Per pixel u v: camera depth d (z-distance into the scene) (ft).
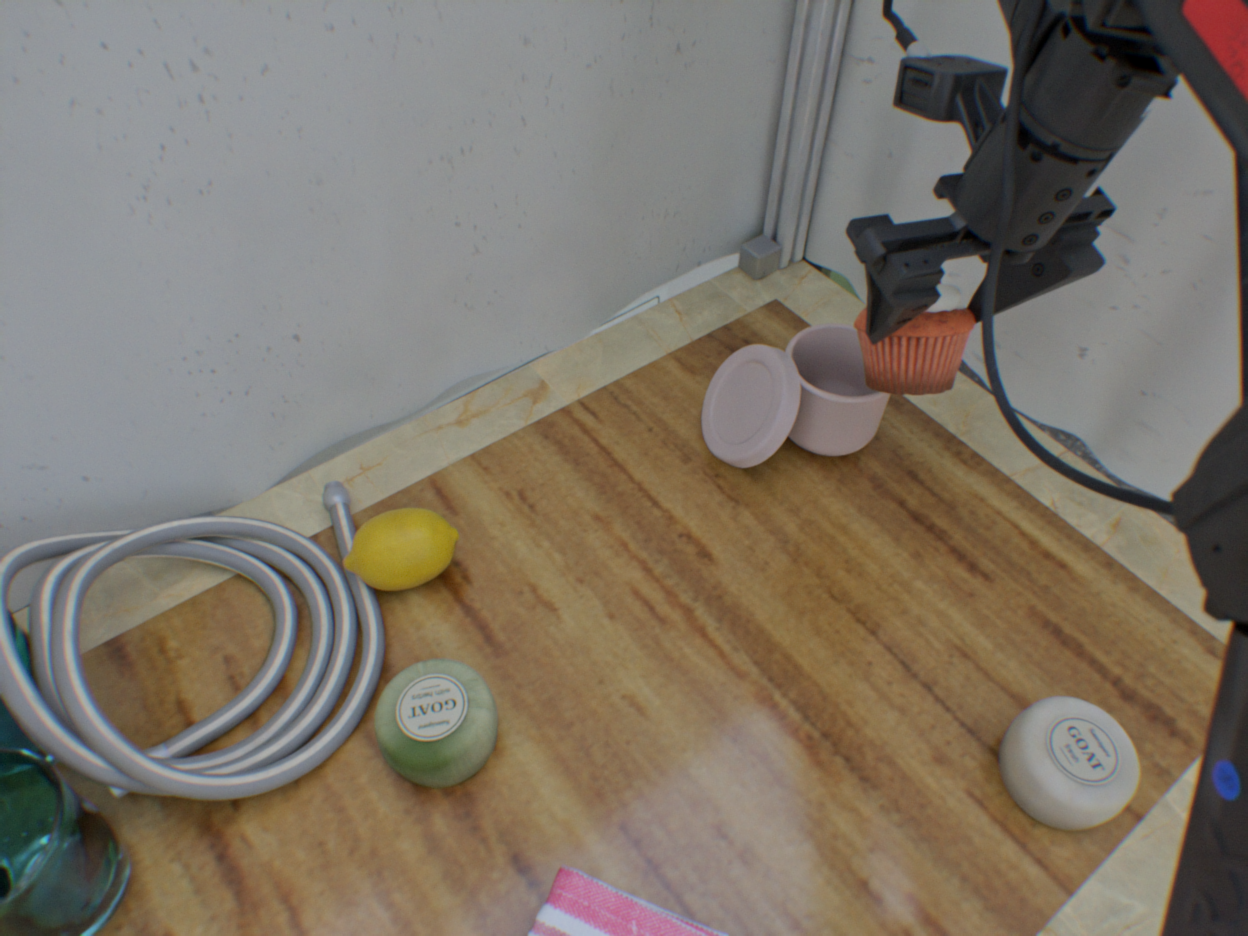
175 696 1.717
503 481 2.086
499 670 1.766
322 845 1.538
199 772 1.488
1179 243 1.756
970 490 2.088
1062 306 2.012
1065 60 1.193
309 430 2.077
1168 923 0.915
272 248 1.714
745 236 2.653
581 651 1.796
